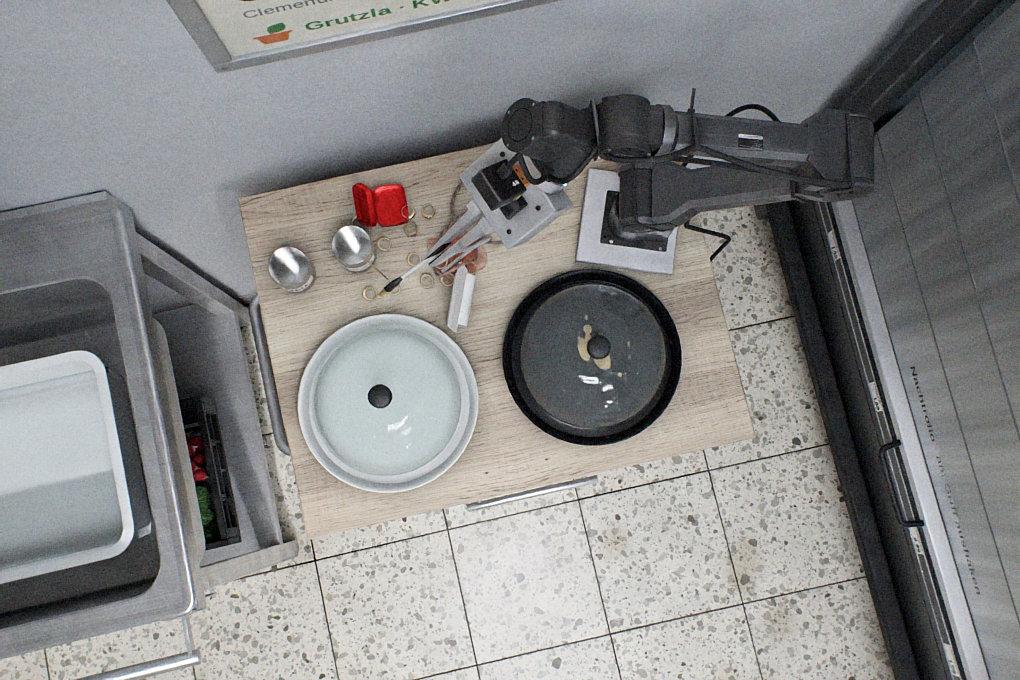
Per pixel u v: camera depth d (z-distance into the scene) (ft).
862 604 8.020
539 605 8.018
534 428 5.065
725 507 8.105
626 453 5.050
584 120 3.814
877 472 7.179
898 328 6.546
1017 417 5.325
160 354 5.982
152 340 5.357
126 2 3.528
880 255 6.563
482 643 7.984
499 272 5.156
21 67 3.815
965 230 5.403
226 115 4.616
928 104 5.492
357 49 4.251
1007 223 5.001
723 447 8.159
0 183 4.834
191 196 5.563
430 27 4.083
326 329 5.122
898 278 6.380
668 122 3.753
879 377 6.757
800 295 7.585
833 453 7.536
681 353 5.035
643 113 3.739
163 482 5.198
